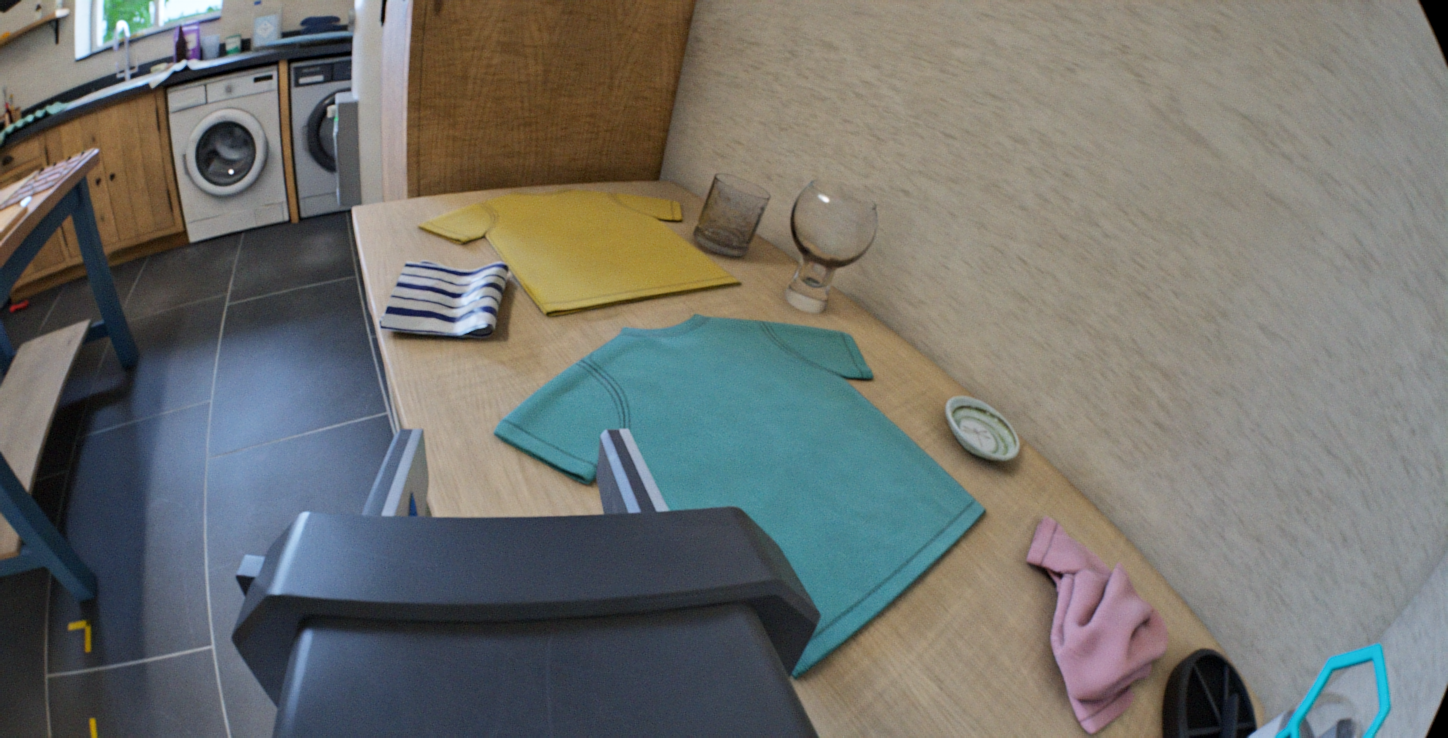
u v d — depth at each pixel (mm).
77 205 850
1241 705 203
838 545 359
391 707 57
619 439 158
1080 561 334
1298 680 169
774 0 662
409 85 651
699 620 82
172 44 1575
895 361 591
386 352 439
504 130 786
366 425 1366
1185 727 202
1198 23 219
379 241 598
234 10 1708
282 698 53
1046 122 413
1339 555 157
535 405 416
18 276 552
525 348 481
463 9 617
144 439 1077
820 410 481
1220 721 195
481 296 500
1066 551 352
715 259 712
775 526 365
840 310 666
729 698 68
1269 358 252
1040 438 506
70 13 948
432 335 468
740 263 718
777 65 701
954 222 548
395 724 55
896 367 581
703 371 495
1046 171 432
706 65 825
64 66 1113
